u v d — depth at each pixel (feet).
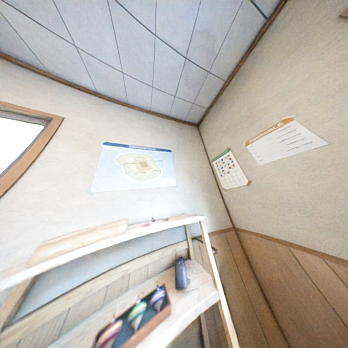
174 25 2.709
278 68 2.606
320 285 2.053
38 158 2.301
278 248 2.386
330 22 2.197
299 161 2.122
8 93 2.758
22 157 2.220
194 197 3.212
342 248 1.864
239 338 2.235
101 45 2.872
